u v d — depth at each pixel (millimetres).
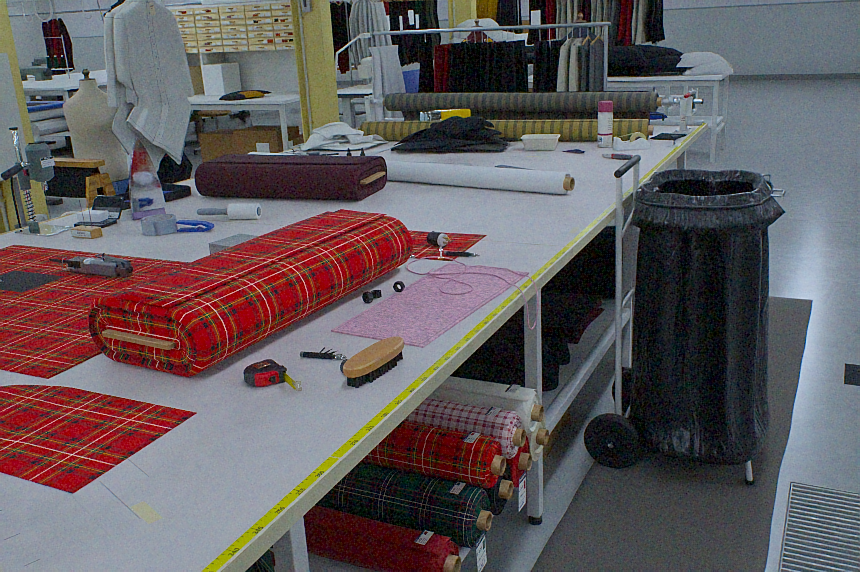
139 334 1606
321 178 2967
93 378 1617
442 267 2170
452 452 2031
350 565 1993
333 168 2972
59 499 1209
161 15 5140
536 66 6184
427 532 1912
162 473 1264
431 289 2006
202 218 2867
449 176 3123
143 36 5038
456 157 3750
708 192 2835
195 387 1553
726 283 2540
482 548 2039
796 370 3559
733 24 14836
